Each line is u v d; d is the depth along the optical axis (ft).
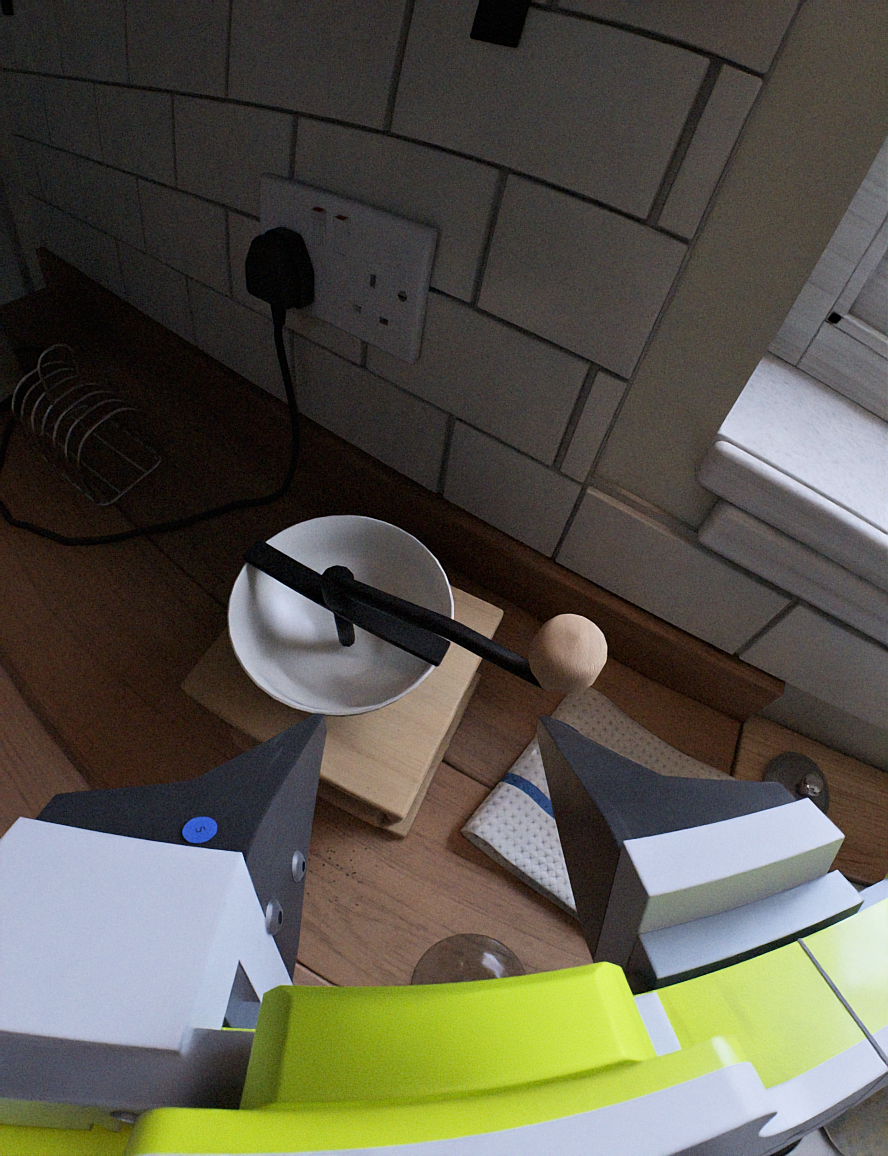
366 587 0.580
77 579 0.853
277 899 0.191
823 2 0.407
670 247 0.654
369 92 0.636
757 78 0.476
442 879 0.776
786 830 0.227
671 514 0.986
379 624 0.612
